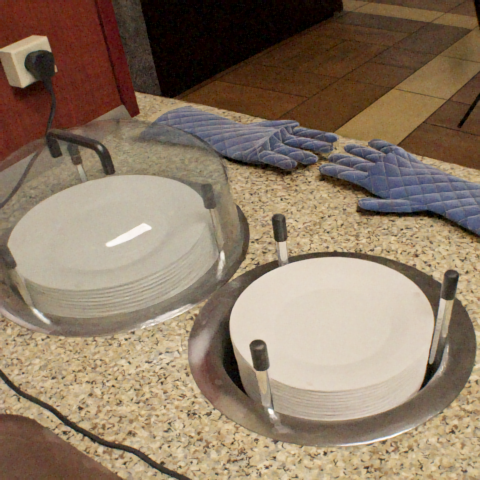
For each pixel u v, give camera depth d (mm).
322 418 616
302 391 583
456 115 2819
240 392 620
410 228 812
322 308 681
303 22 3875
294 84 3263
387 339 633
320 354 627
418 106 2925
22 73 902
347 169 880
